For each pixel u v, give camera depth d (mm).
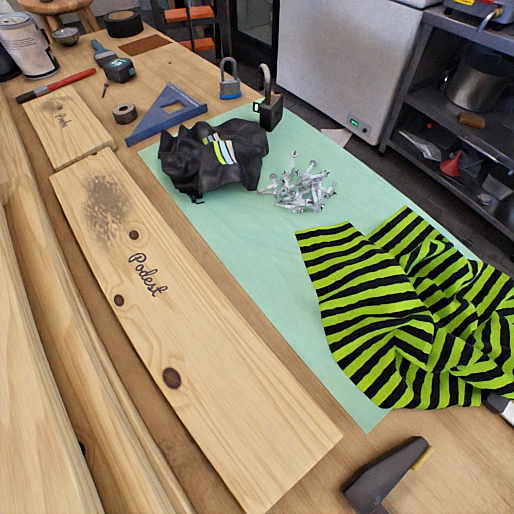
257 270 401
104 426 249
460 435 292
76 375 272
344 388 322
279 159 518
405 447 269
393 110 1467
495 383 294
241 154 458
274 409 287
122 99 636
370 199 472
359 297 356
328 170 506
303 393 296
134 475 229
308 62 1728
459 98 1277
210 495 264
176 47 792
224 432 274
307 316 368
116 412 261
